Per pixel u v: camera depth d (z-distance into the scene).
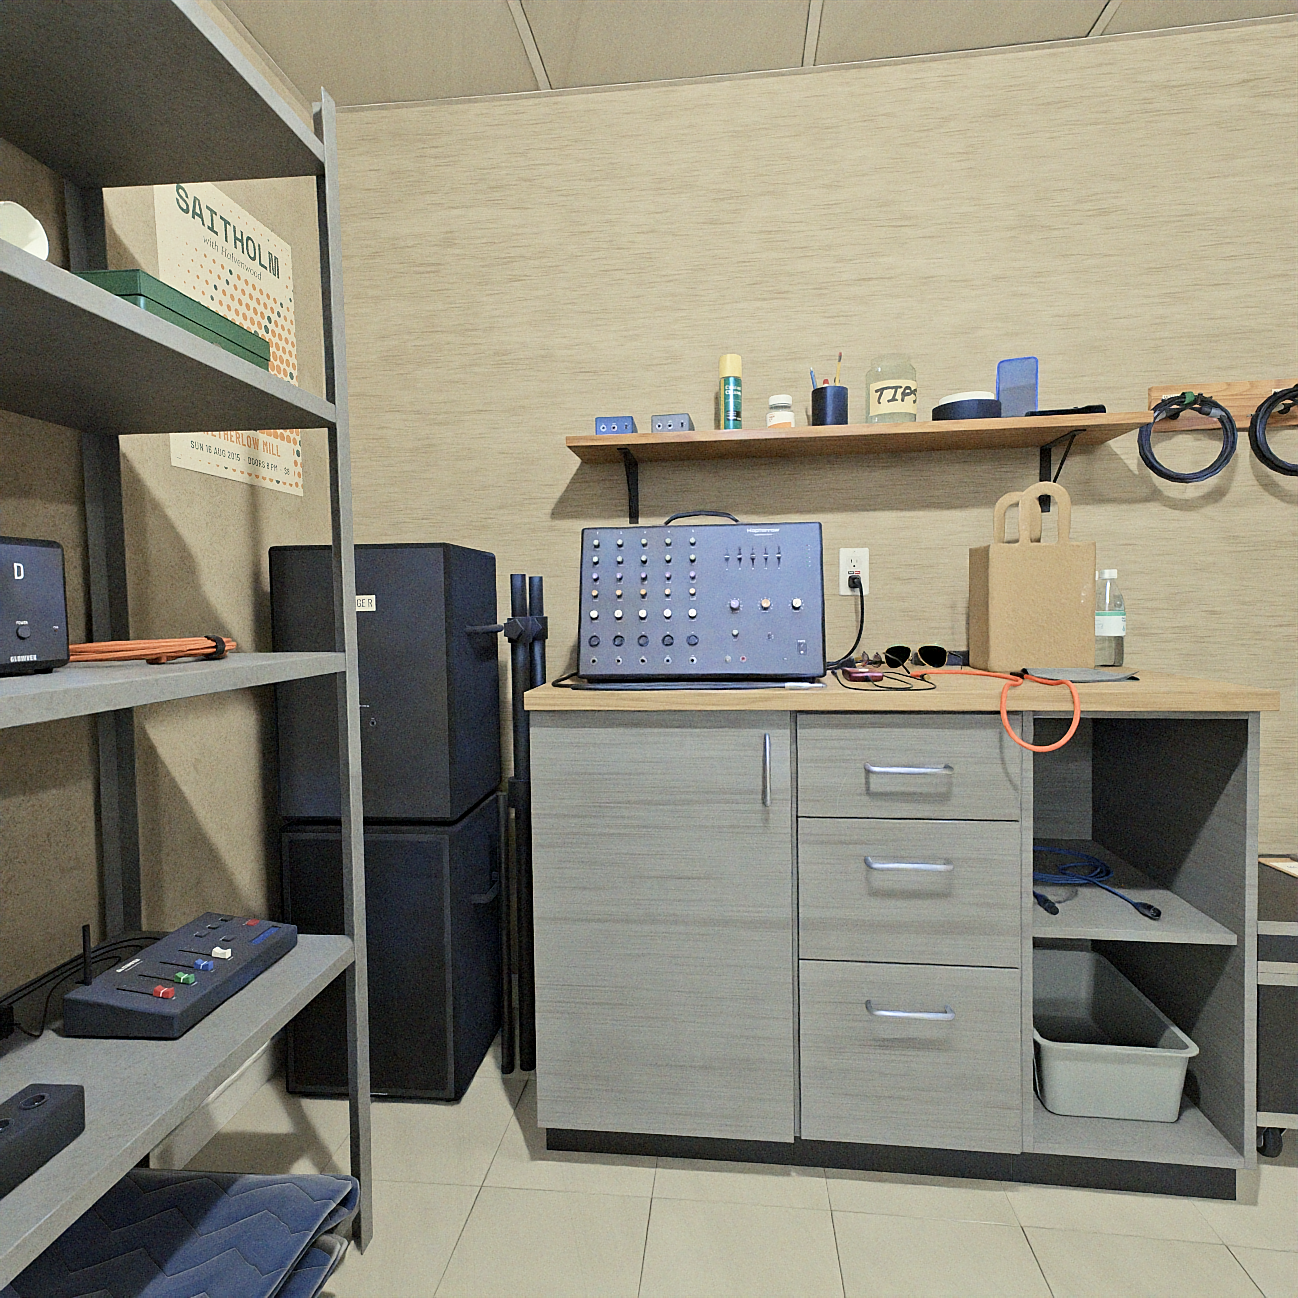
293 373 1.831
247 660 1.053
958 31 1.689
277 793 1.752
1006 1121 1.306
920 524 1.825
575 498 1.909
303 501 1.867
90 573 1.236
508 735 1.958
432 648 1.549
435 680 1.551
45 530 1.179
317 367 1.939
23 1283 0.982
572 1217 1.311
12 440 1.130
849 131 1.798
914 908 1.304
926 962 1.306
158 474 1.405
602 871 1.358
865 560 1.837
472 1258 1.235
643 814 1.345
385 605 1.553
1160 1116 1.368
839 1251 1.237
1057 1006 1.718
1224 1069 1.333
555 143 1.870
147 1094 0.857
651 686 1.326
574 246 1.878
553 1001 1.380
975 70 1.763
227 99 1.020
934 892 1.299
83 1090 0.795
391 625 1.554
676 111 1.836
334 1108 1.605
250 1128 1.552
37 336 0.806
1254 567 1.754
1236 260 1.726
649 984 1.359
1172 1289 1.174
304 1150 1.485
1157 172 1.734
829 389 1.685
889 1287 1.174
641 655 1.423
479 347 1.915
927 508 1.821
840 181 1.805
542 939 1.376
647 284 1.864
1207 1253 1.237
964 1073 1.309
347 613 1.202
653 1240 1.262
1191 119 1.722
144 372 0.926
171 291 0.965
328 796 1.584
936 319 1.798
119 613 1.269
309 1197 1.102
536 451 1.913
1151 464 1.690
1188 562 1.767
